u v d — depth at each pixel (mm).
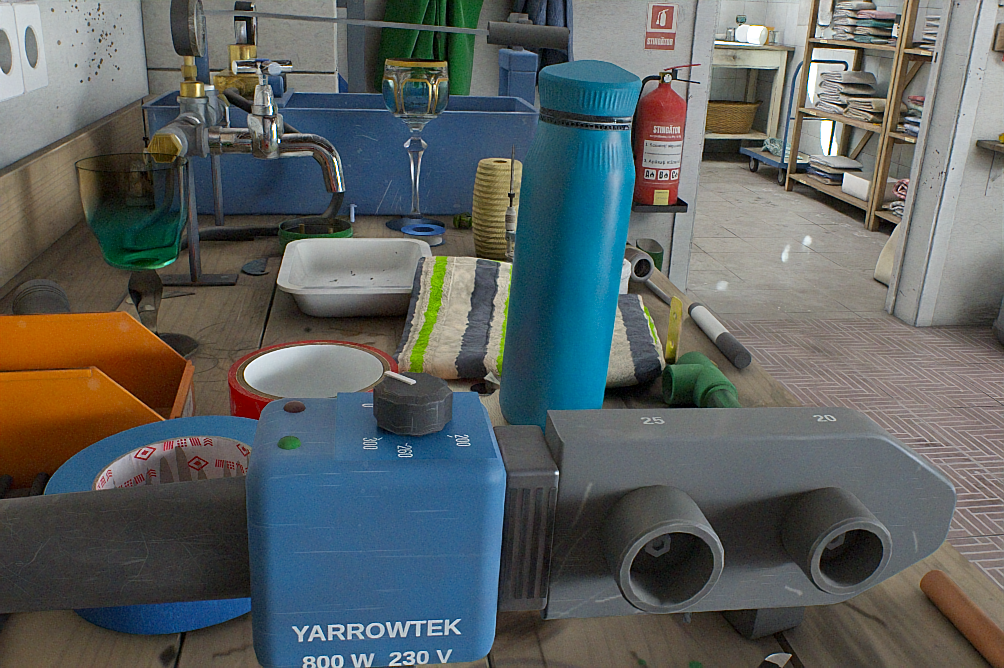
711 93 7378
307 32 1592
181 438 482
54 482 436
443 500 256
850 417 300
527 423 605
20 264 915
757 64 6732
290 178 1164
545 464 273
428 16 2714
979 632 419
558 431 277
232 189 1158
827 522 279
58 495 269
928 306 3528
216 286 896
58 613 424
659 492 279
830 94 5657
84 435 524
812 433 287
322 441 261
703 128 3143
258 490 247
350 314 818
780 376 3020
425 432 265
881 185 4977
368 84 2918
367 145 1164
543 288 572
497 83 2980
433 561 263
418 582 265
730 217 5255
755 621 419
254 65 787
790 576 305
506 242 1002
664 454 280
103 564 257
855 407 2808
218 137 802
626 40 2995
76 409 517
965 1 3192
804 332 3440
